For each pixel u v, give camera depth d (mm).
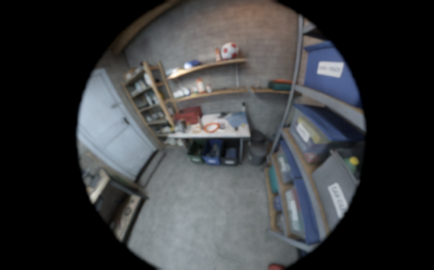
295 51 606
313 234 177
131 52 736
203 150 1517
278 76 890
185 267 370
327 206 170
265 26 511
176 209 943
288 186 609
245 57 824
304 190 372
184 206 981
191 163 1592
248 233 652
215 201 1018
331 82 181
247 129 988
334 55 118
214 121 1250
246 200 969
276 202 719
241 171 1328
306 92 324
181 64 959
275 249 442
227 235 668
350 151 171
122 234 416
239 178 1240
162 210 916
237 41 701
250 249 508
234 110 1392
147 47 733
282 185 634
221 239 637
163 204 991
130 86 1054
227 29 611
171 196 1100
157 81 1031
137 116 1313
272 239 536
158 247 506
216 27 603
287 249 399
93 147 542
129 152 1178
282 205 512
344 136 187
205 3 387
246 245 550
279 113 1261
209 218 846
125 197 857
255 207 875
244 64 888
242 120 1126
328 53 139
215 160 1376
